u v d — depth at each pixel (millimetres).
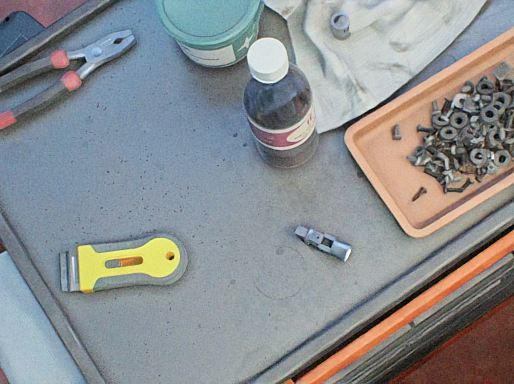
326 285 1002
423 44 1063
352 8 1052
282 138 954
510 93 1025
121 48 1095
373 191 1024
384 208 1018
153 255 1016
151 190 1054
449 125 1030
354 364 1323
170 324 1010
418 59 1058
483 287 1374
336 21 1065
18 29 1894
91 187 1063
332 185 1031
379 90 1048
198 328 1005
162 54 1098
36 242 1053
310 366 1178
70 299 1030
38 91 1103
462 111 1020
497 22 1061
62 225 1054
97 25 1118
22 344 1275
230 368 990
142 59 1099
